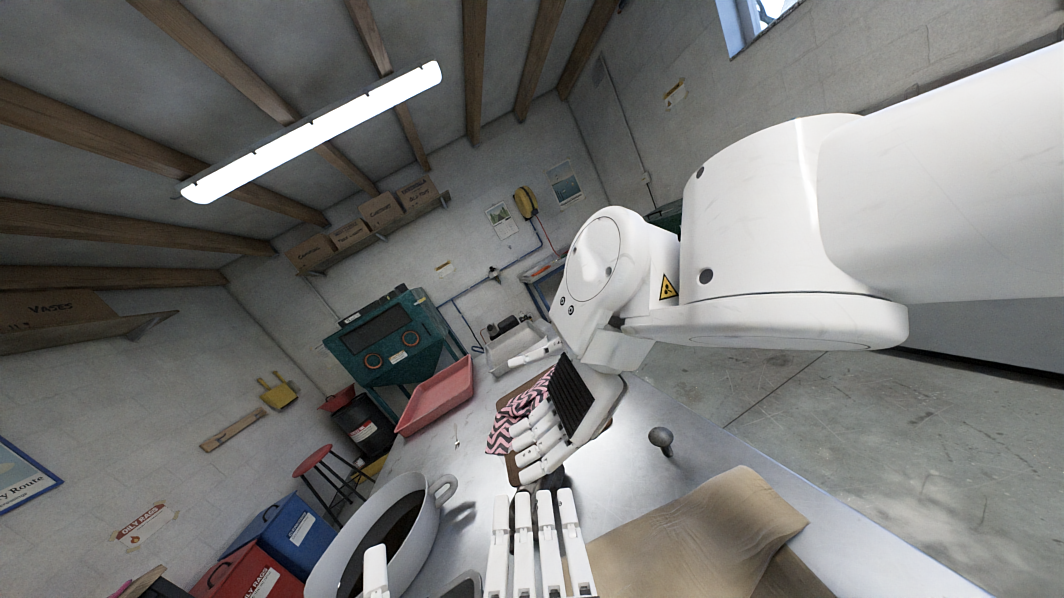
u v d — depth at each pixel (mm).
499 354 1029
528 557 175
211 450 1632
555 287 3091
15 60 706
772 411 1104
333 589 385
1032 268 63
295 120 1255
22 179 962
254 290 2437
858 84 1051
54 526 1011
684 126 1793
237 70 932
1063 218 56
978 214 64
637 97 1983
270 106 1122
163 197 1388
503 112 2549
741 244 105
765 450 992
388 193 2302
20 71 729
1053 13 667
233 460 1710
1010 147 60
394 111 1757
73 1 676
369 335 2698
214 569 1285
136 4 662
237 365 2088
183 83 989
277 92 1223
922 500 684
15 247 1170
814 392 1080
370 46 1120
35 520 981
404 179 2522
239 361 2122
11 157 887
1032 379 759
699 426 343
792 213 95
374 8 1117
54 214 1092
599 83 2220
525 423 314
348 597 364
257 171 1302
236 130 1280
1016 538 559
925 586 161
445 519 429
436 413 792
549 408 302
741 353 1469
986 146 63
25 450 1043
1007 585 520
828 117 95
